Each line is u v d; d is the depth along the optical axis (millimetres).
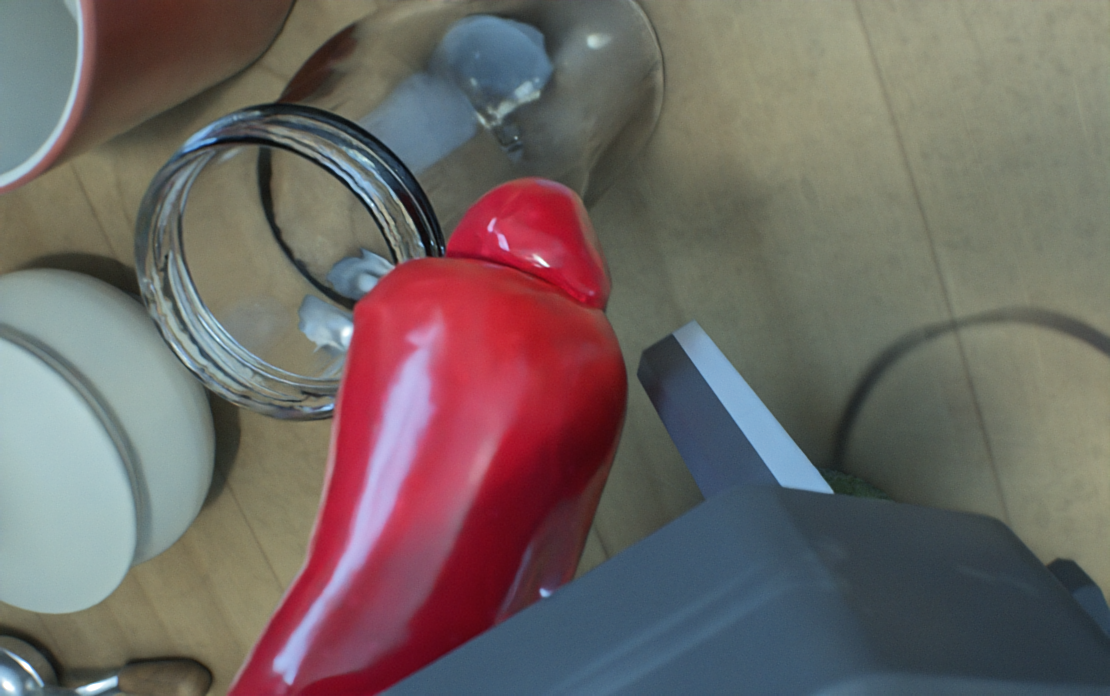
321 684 128
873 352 319
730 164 308
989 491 326
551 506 133
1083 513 321
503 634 86
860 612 73
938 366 315
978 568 82
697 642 75
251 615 417
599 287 141
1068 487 319
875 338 317
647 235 322
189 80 286
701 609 77
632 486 355
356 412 137
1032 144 286
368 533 131
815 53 291
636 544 87
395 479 131
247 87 335
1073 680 71
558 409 132
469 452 129
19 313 326
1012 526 328
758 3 290
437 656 129
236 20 289
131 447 327
